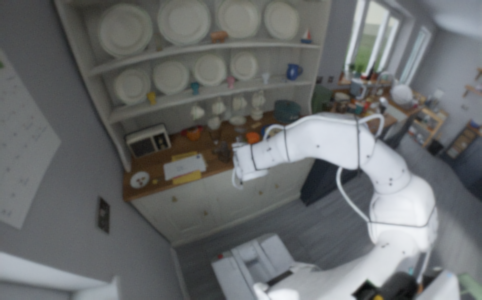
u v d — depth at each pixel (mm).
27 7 207
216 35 681
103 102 659
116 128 787
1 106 167
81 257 307
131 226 722
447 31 1529
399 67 1835
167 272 924
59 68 372
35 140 254
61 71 384
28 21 219
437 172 1977
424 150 2428
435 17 1251
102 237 447
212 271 1223
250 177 460
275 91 1235
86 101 564
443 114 2022
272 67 1081
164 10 590
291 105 1208
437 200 1576
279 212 1649
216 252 1349
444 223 1310
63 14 322
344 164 293
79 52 441
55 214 275
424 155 2313
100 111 631
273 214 1633
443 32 1616
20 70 214
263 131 1105
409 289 134
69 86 436
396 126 1524
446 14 1016
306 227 1517
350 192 1799
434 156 2297
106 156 685
